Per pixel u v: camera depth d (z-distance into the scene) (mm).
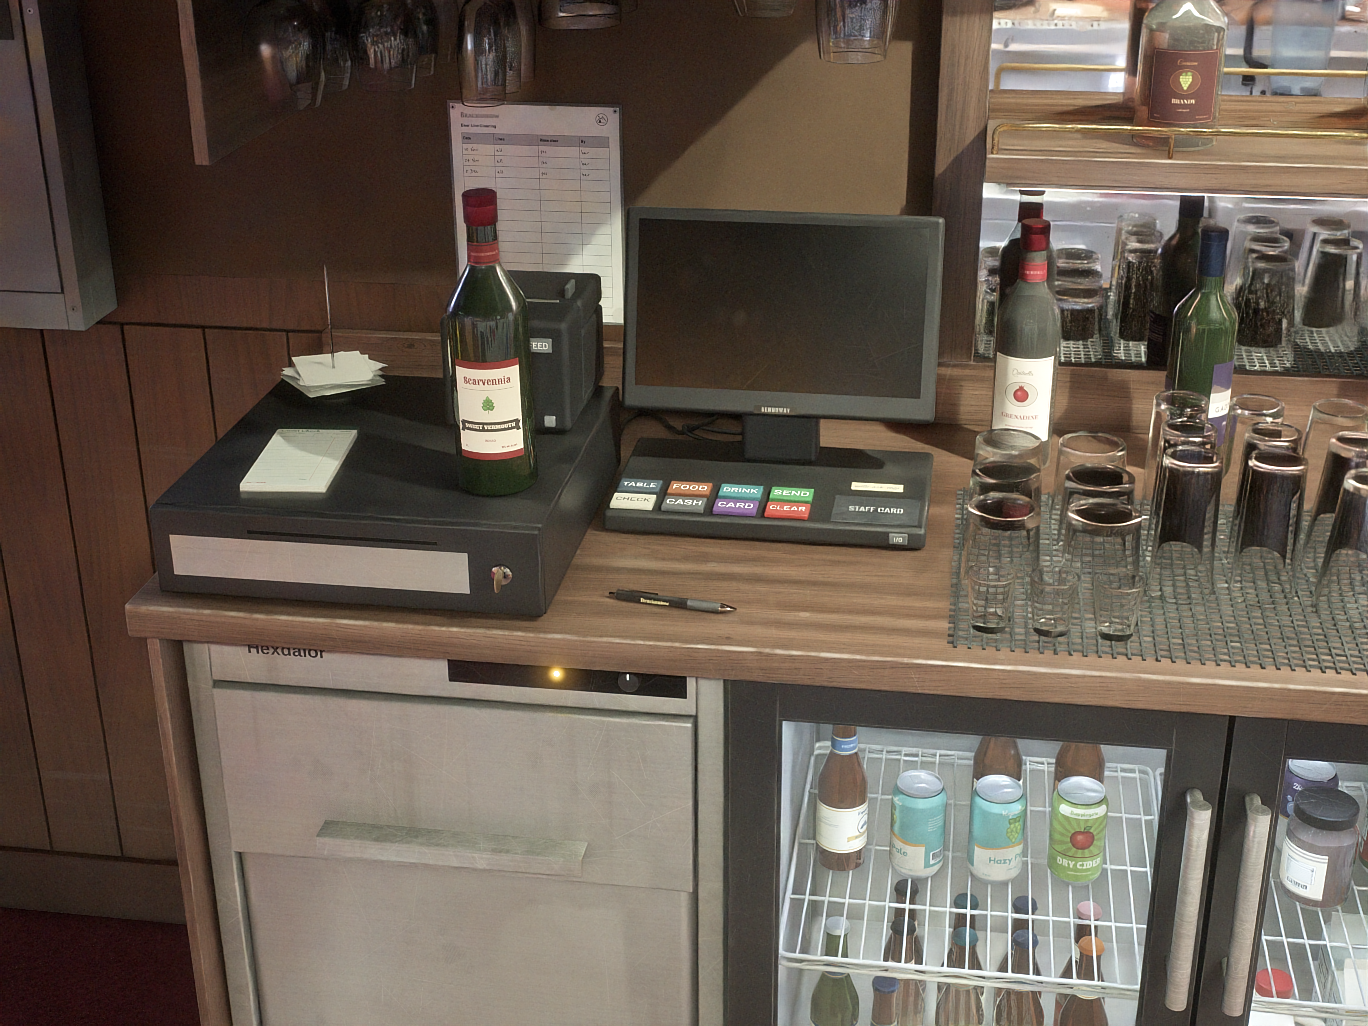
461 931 2137
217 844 2140
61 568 2713
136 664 2760
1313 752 1822
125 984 2793
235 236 2459
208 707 2065
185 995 2769
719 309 2114
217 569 1917
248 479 1945
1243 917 1840
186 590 1934
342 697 2020
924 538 2027
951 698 1861
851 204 2312
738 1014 2062
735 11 2239
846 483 2139
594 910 2095
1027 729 1862
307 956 2188
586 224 2374
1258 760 1835
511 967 2146
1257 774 1841
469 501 1908
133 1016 2726
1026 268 2155
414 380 2240
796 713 1896
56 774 2866
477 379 1861
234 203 2441
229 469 1990
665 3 2248
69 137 2365
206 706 2065
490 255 1837
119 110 2414
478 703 2005
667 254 2113
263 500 1913
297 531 1885
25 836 2925
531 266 2409
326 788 2070
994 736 1875
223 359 2535
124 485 2639
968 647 1830
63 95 2344
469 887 2110
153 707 2787
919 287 2075
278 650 2020
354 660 2010
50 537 2694
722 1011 2123
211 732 2078
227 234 2460
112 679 2778
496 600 1881
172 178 2440
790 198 2321
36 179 2357
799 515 2045
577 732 1988
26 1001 2759
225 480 1962
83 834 2905
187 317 2518
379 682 2016
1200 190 2051
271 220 2442
